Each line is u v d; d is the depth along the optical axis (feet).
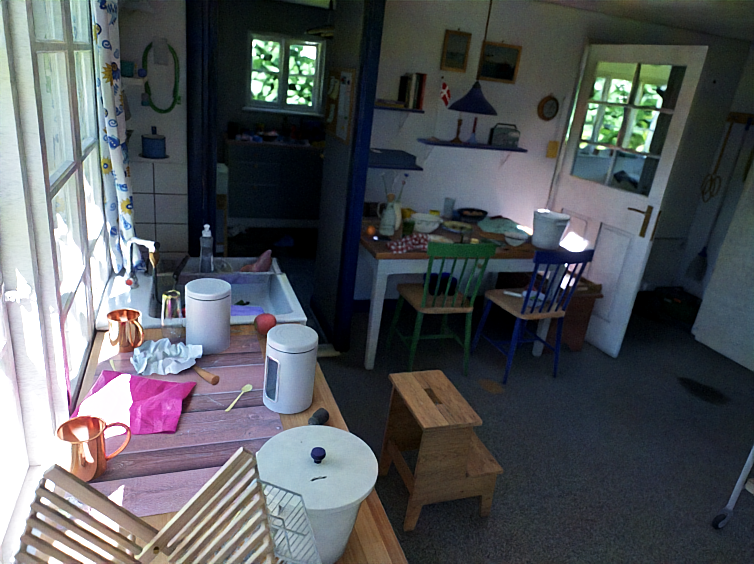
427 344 11.846
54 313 3.734
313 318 12.378
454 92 11.752
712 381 11.754
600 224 12.347
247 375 4.852
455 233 11.329
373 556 3.198
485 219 12.772
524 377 10.973
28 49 3.138
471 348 11.630
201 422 4.164
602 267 12.378
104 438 3.513
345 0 10.024
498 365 11.322
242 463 2.463
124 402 4.235
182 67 8.283
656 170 10.997
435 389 7.072
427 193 12.451
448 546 6.764
